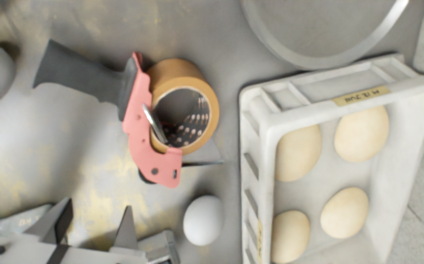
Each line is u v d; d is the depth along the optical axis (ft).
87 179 1.630
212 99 1.422
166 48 1.448
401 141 1.931
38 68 1.202
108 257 0.640
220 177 1.886
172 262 1.898
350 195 2.167
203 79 1.396
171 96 1.563
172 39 1.437
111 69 1.415
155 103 1.342
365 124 1.812
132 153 1.396
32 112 1.390
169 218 1.915
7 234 1.454
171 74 1.347
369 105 1.511
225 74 1.594
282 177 1.795
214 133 1.734
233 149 1.820
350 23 1.595
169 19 1.392
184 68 1.393
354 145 1.857
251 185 1.862
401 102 1.872
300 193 2.109
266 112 1.534
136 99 1.289
